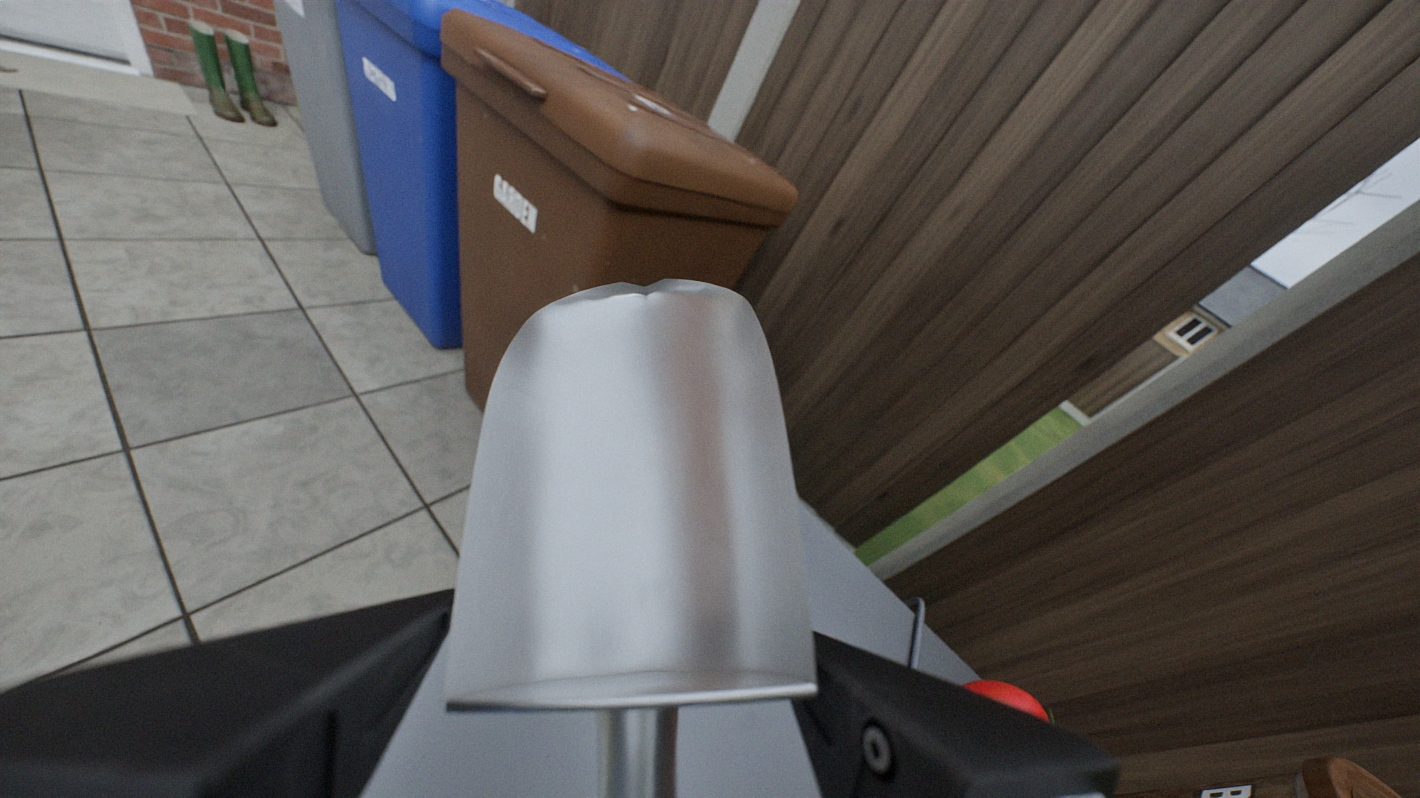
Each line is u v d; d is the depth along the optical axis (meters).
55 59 1.517
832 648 0.079
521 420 0.108
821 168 1.087
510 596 0.089
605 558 0.106
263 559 0.776
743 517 0.101
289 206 1.551
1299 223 0.631
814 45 0.992
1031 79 0.782
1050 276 0.867
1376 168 0.565
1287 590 0.400
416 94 0.828
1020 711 0.056
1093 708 0.481
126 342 0.924
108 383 0.849
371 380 1.186
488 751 0.157
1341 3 0.533
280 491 0.873
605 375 0.133
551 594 0.097
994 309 0.950
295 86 1.319
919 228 1.002
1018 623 0.712
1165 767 0.377
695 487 0.113
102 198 1.168
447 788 0.144
